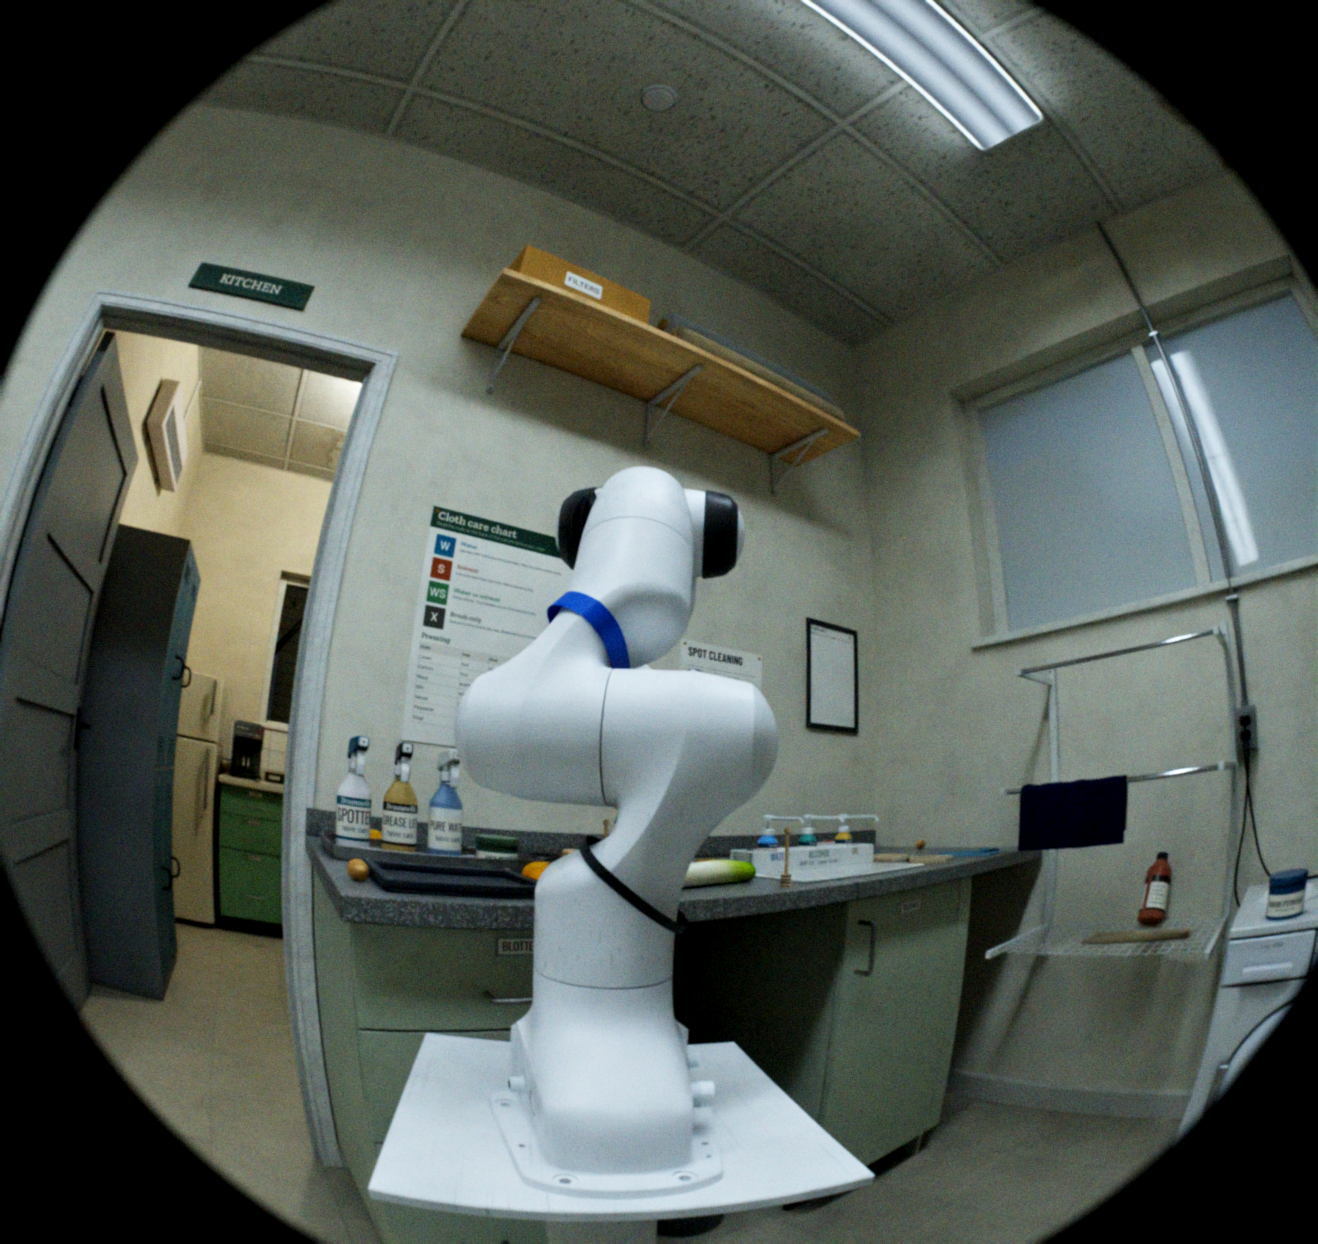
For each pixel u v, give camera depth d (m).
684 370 1.799
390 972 0.696
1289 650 1.116
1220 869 1.165
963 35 1.044
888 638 2.347
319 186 1.398
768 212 1.993
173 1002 1.515
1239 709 1.199
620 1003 0.420
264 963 2.368
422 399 1.537
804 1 1.054
